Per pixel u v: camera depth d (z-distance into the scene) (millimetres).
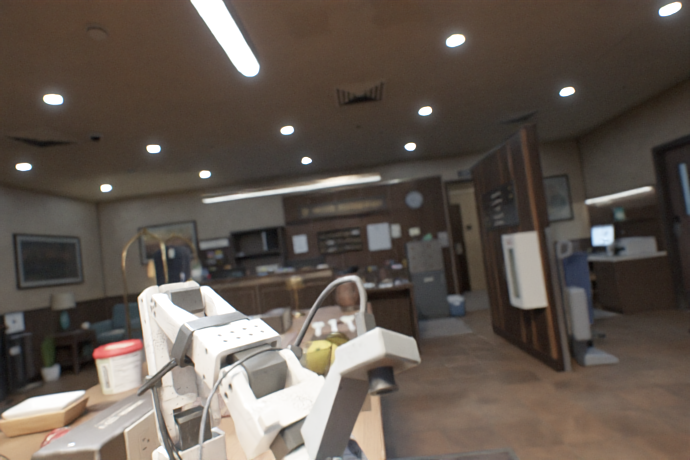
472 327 5349
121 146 4420
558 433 2288
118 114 3578
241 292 4449
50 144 4091
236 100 3592
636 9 2890
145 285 6870
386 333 213
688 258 4741
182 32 2492
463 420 2606
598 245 6185
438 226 6652
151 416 593
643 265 4987
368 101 4001
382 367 215
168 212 6898
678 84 4492
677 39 3458
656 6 2883
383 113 4409
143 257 6877
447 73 3578
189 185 6751
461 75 3658
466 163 6689
